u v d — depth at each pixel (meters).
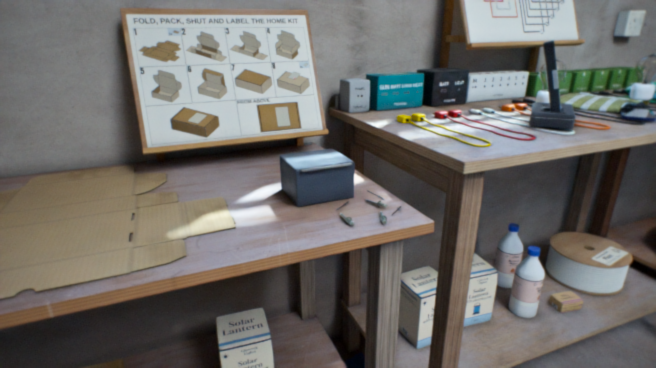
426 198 1.453
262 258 0.582
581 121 0.938
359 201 0.772
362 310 1.364
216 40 0.951
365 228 0.665
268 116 0.987
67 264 0.567
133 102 0.990
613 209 1.773
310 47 1.033
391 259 0.726
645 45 1.614
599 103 1.071
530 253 1.262
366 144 1.096
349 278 1.337
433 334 0.902
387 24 1.171
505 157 0.698
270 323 1.309
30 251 0.603
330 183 0.756
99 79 0.947
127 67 0.960
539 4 1.211
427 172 0.851
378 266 0.726
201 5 0.975
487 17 1.141
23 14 0.856
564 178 1.701
